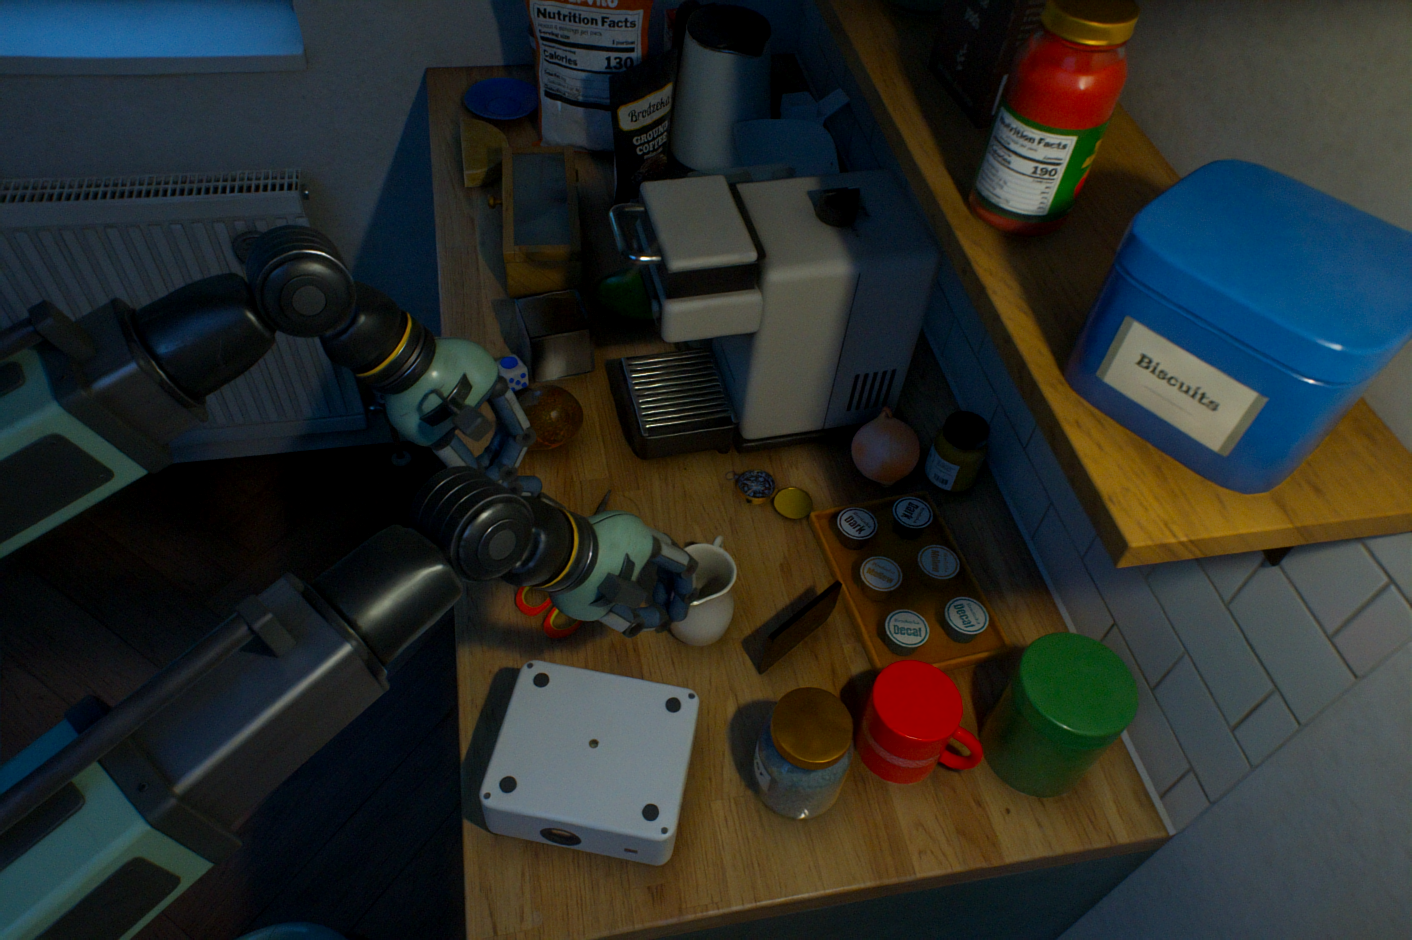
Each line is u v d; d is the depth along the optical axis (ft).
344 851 5.866
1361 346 1.746
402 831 5.952
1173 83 2.793
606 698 3.055
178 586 6.909
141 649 6.599
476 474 2.147
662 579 2.766
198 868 1.869
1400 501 2.055
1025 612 3.595
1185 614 2.937
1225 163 2.079
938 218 2.628
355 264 6.558
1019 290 2.410
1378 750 2.365
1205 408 1.972
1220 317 1.855
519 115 5.285
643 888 2.926
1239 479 2.016
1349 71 2.247
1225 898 2.964
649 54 5.832
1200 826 3.035
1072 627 3.552
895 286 3.445
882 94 2.931
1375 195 2.208
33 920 1.621
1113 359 2.072
